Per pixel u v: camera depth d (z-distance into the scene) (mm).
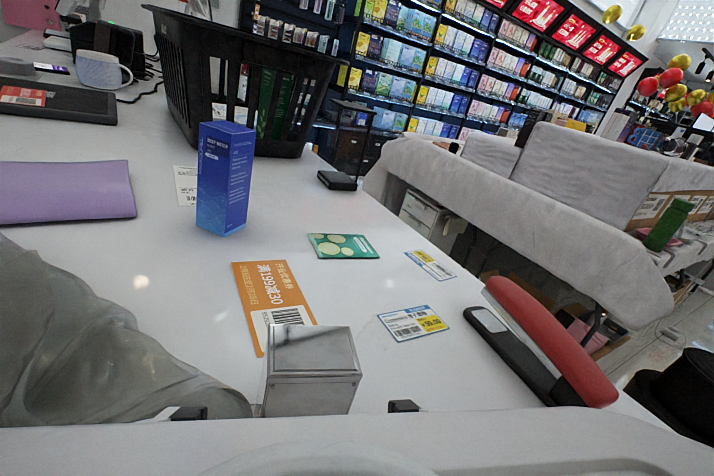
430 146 2163
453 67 3782
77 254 313
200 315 285
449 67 3753
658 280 1242
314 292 350
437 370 296
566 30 4288
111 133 609
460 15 3480
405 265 447
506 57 4115
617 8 4405
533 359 329
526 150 1743
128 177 442
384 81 3408
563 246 1512
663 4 5348
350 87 3228
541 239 1590
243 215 420
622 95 6085
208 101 585
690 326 2554
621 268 1340
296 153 739
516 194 1696
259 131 743
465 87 3981
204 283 321
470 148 2021
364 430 85
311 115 699
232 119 624
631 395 1447
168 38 630
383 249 472
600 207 1484
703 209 2115
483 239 3084
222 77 917
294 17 3010
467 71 3915
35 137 515
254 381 243
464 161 1958
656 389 1405
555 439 82
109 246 334
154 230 377
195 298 301
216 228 397
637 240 1322
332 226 497
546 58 4467
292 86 821
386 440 80
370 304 355
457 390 282
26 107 575
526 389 302
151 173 504
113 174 437
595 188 1499
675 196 1617
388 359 293
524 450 76
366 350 296
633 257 1314
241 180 388
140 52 1090
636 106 6875
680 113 8256
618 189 1426
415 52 3427
